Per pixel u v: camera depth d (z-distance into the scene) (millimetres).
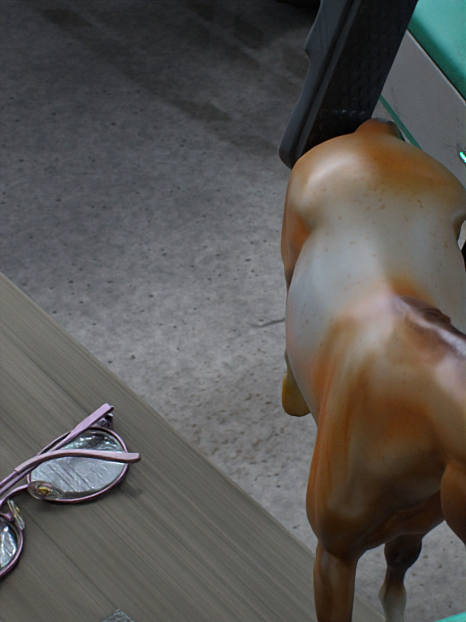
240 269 2287
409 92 848
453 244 499
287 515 1944
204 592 747
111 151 2527
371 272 481
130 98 2630
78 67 2713
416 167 506
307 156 526
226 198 2410
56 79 2693
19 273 2331
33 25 2826
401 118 872
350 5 545
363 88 562
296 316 492
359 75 559
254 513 779
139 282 2289
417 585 1847
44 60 2740
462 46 790
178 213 2395
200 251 2325
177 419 2078
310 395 486
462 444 406
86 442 825
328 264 489
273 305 2224
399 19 557
